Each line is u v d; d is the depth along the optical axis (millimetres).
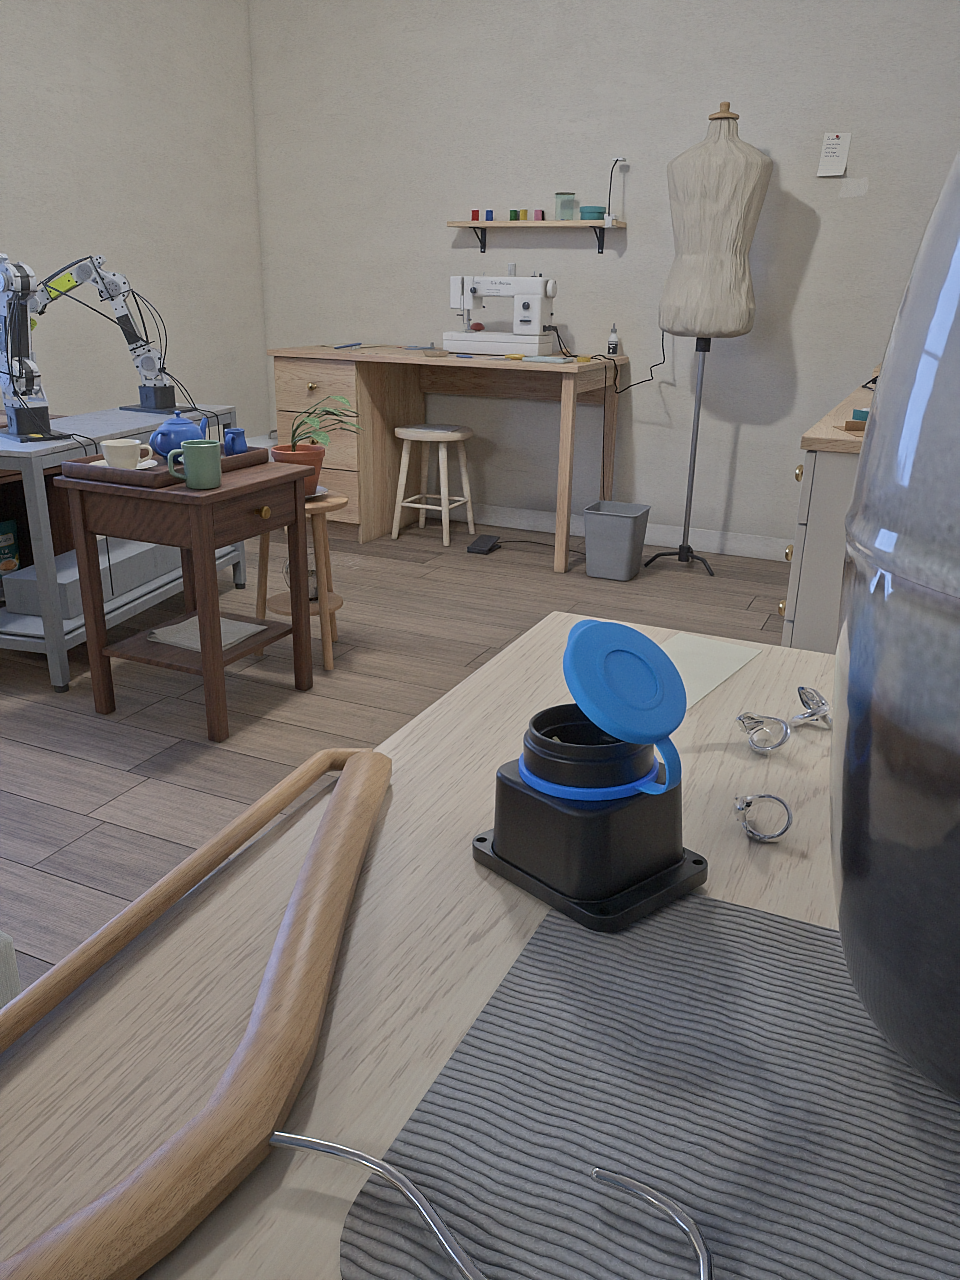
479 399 4243
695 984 332
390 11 3907
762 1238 243
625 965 340
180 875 370
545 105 3768
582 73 3679
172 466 2084
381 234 4205
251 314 4481
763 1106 283
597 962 342
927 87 3248
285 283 4470
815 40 3340
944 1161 266
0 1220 246
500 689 577
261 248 4468
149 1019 314
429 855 408
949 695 231
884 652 249
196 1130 256
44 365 3504
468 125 3913
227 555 3305
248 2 4143
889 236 3421
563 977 334
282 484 2338
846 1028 313
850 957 298
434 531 4260
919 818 247
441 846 414
